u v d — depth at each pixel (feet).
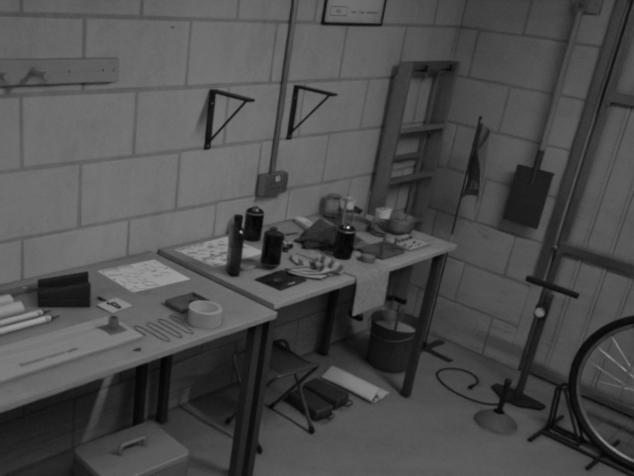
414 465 10.434
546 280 12.653
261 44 9.686
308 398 11.425
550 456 10.947
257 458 10.246
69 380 6.645
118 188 8.977
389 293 14.168
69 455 9.923
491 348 13.553
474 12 12.409
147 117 8.880
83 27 7.882
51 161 8.212
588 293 12.261
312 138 11.083
